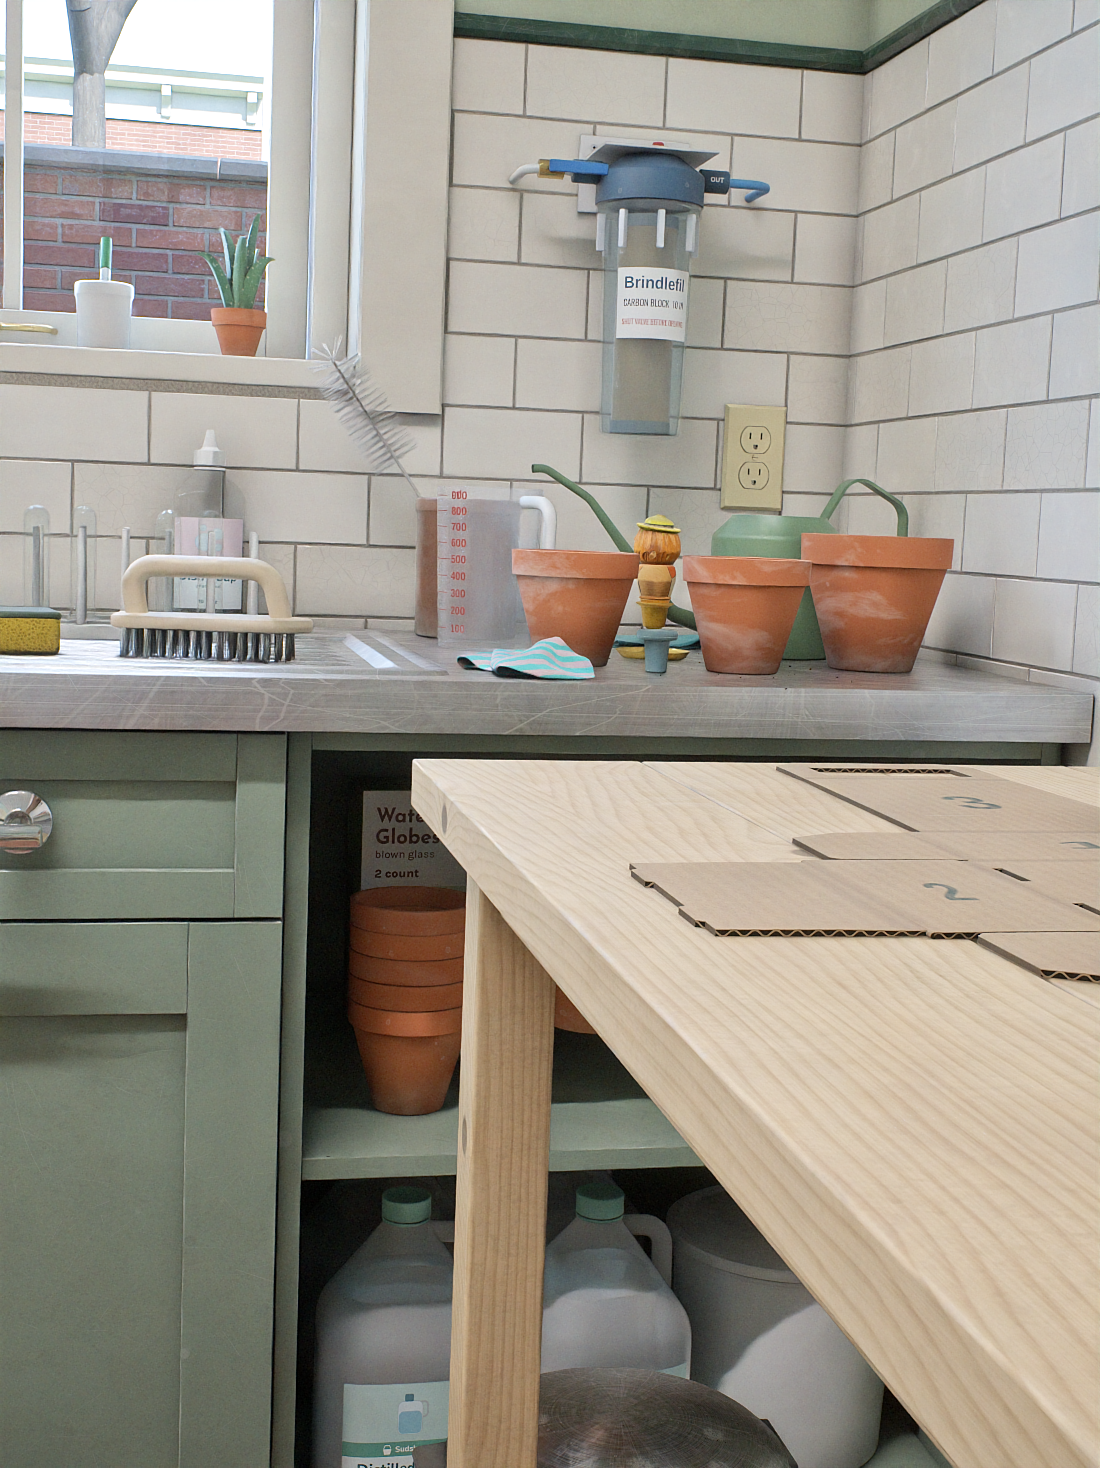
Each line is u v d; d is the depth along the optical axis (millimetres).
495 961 1020
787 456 2030
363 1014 1537
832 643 1628
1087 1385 309
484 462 1963
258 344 1956
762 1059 491
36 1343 1394
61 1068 1374
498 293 1944
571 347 1967
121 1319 1406
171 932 1372
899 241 1896
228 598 1868
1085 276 1510
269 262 1927
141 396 1883
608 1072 1704
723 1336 1655
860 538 1577
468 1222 1036
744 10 1966
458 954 1536
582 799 941
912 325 1859
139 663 1370
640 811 909
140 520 1897
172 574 1493
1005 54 1661
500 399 1958
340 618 1951
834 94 1994
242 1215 1407
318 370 1843
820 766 1088
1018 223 1630
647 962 595
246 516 1918
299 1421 1730
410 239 1906
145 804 1364
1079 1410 300
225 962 1382
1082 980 592
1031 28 1611
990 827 883
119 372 1880
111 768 1349
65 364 1868
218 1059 1390
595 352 1973
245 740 1366
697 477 2012
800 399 2025
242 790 1370
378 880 1796
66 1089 1377
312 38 2013
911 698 1448
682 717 1411
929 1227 376
